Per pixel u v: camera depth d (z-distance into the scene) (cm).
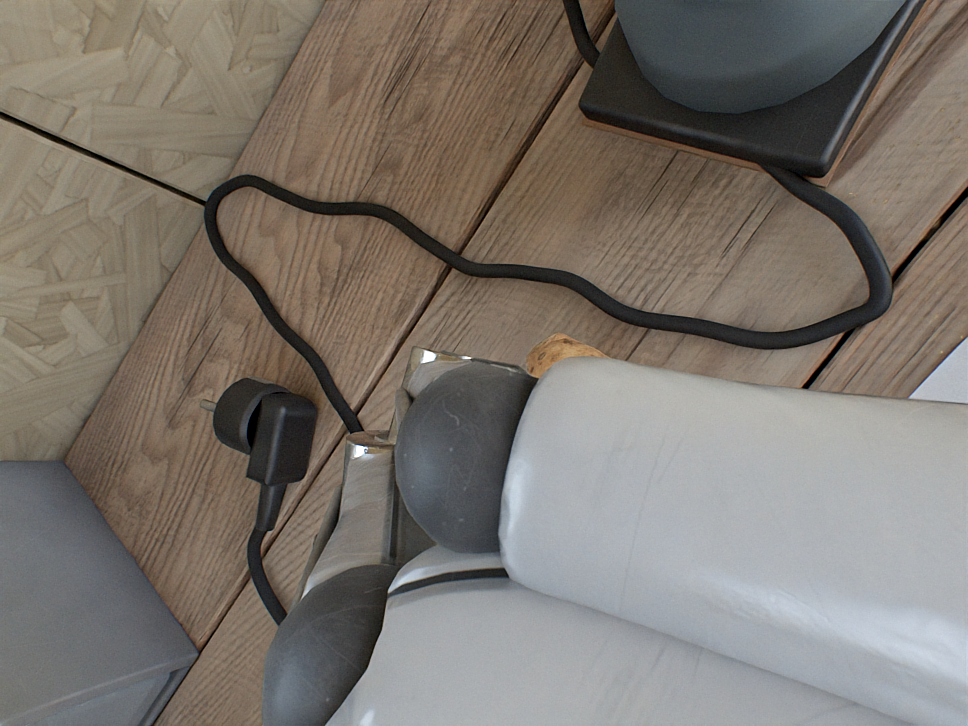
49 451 41.9
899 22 22.8
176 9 32.8
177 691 35.3
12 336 36.2
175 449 37.9
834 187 24.3
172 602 36.3
